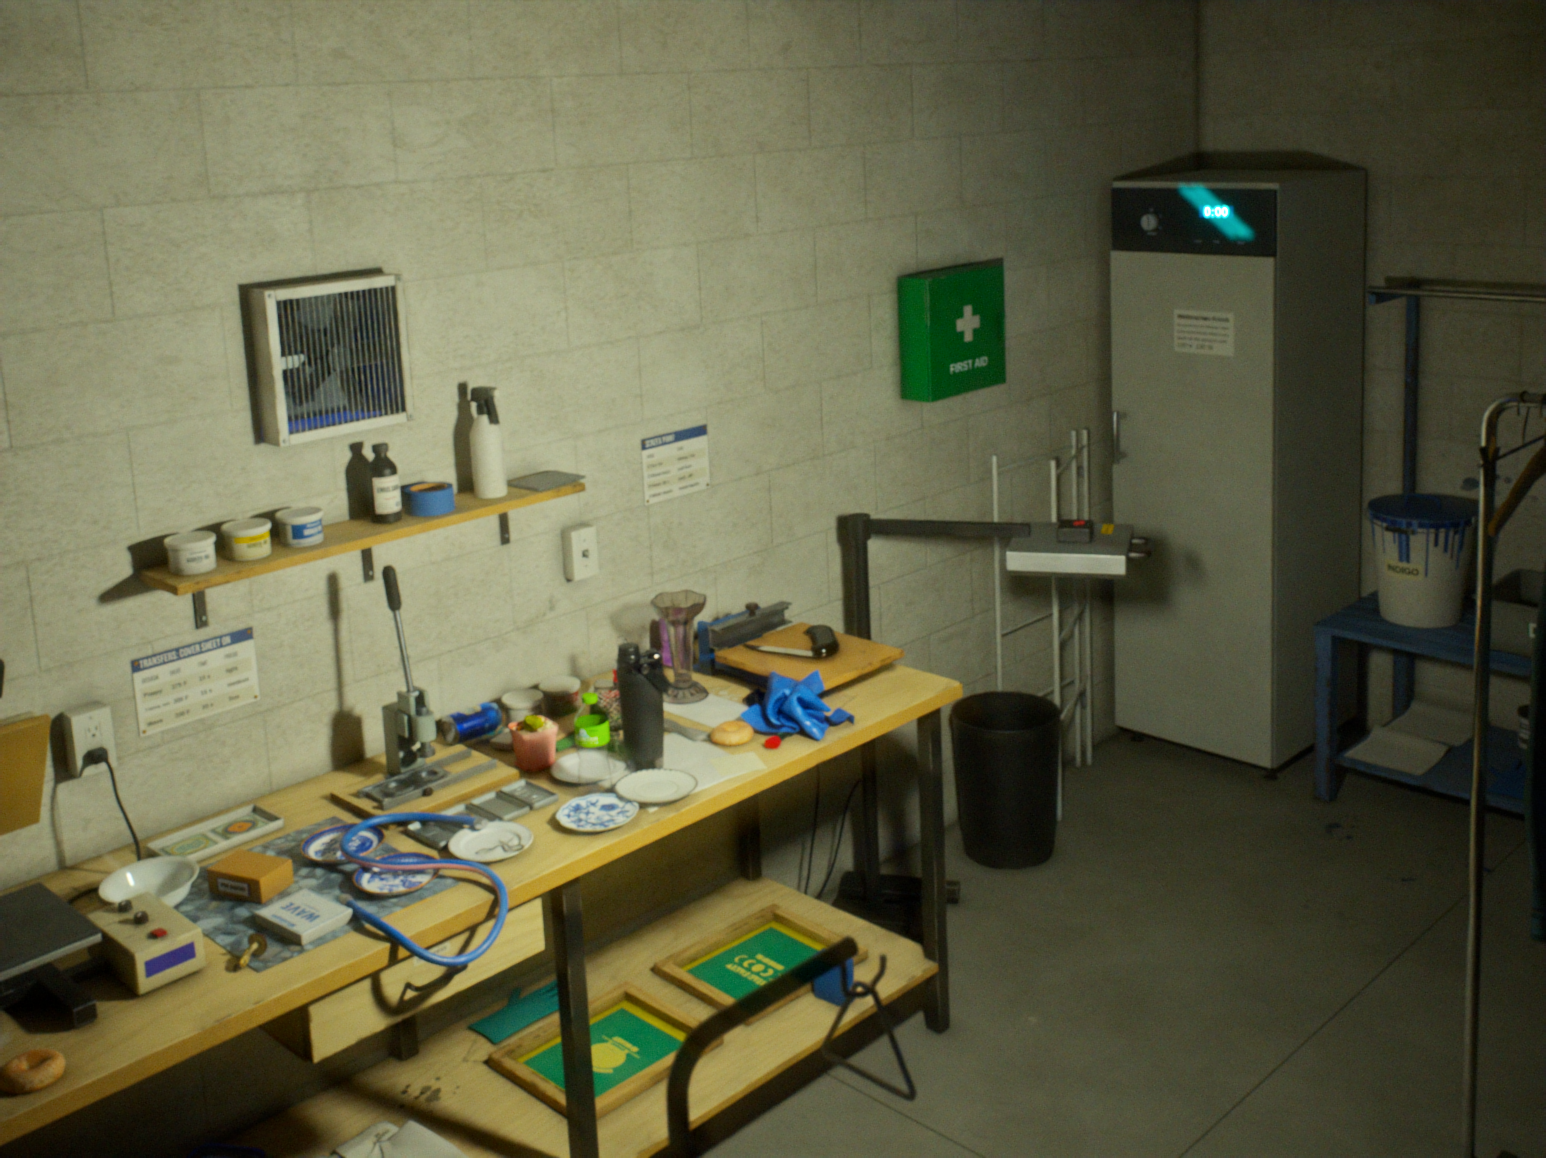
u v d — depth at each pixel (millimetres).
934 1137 3396
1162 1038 3708
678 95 3814
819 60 4139
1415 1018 3740
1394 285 5067
